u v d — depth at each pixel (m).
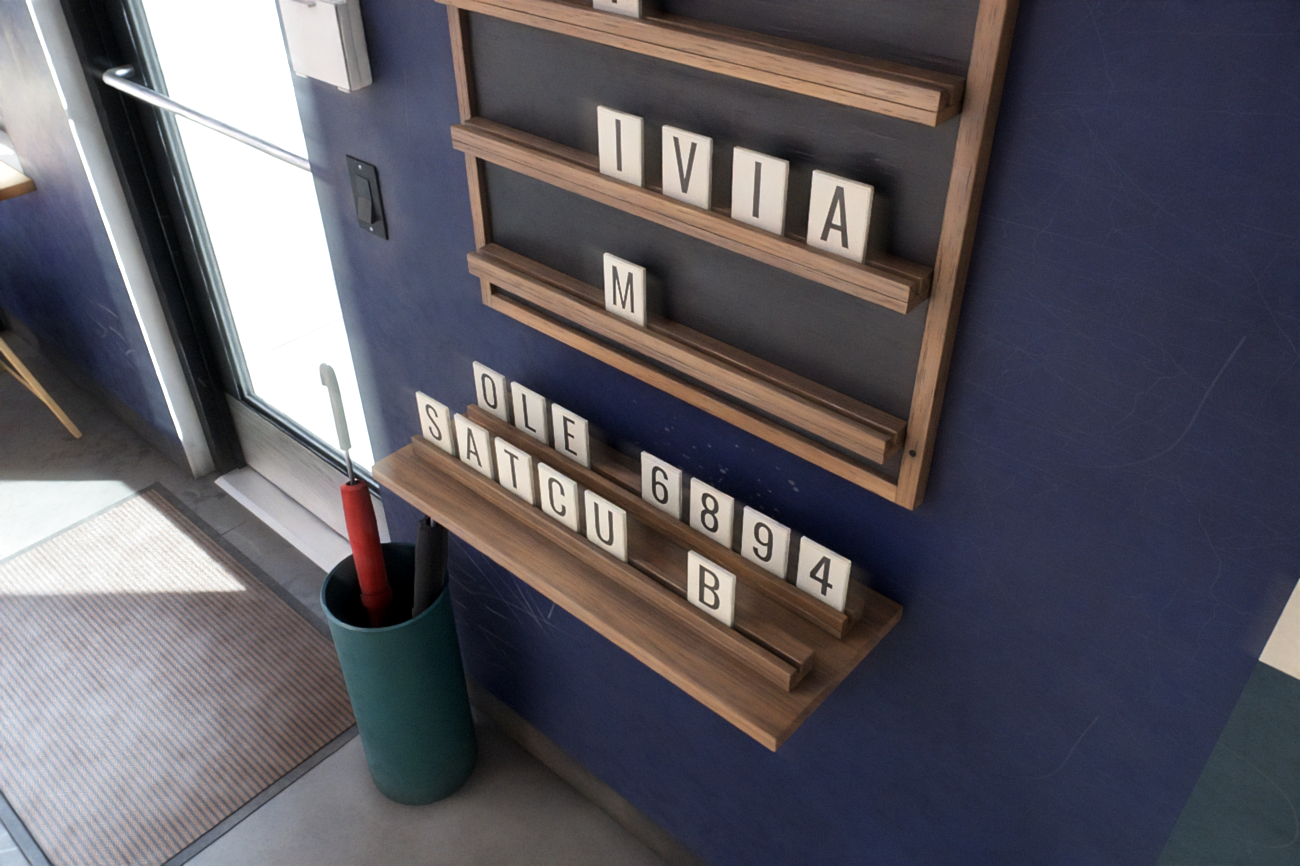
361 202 1.517
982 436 0.965
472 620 1.958
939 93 0.777
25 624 2.354
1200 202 0.742
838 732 1.331
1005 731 1.123
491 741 2.085
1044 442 0.922
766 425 1.124
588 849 1.890
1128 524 0.903
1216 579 0.870
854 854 1.435
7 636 2.325
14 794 1.993
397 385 1.725
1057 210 0.817
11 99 2.383
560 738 1.931
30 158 2.484
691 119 1.011
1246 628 0.871
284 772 2.025
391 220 1.499
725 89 0.966
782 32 0.896
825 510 1.157
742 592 1.159
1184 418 0.824
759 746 1.474
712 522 1.178
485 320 1.451
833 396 1.035
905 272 0.896
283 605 2.392
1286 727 0.889
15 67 2.268
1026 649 1.049
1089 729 1.040
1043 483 0.943
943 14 0.793
